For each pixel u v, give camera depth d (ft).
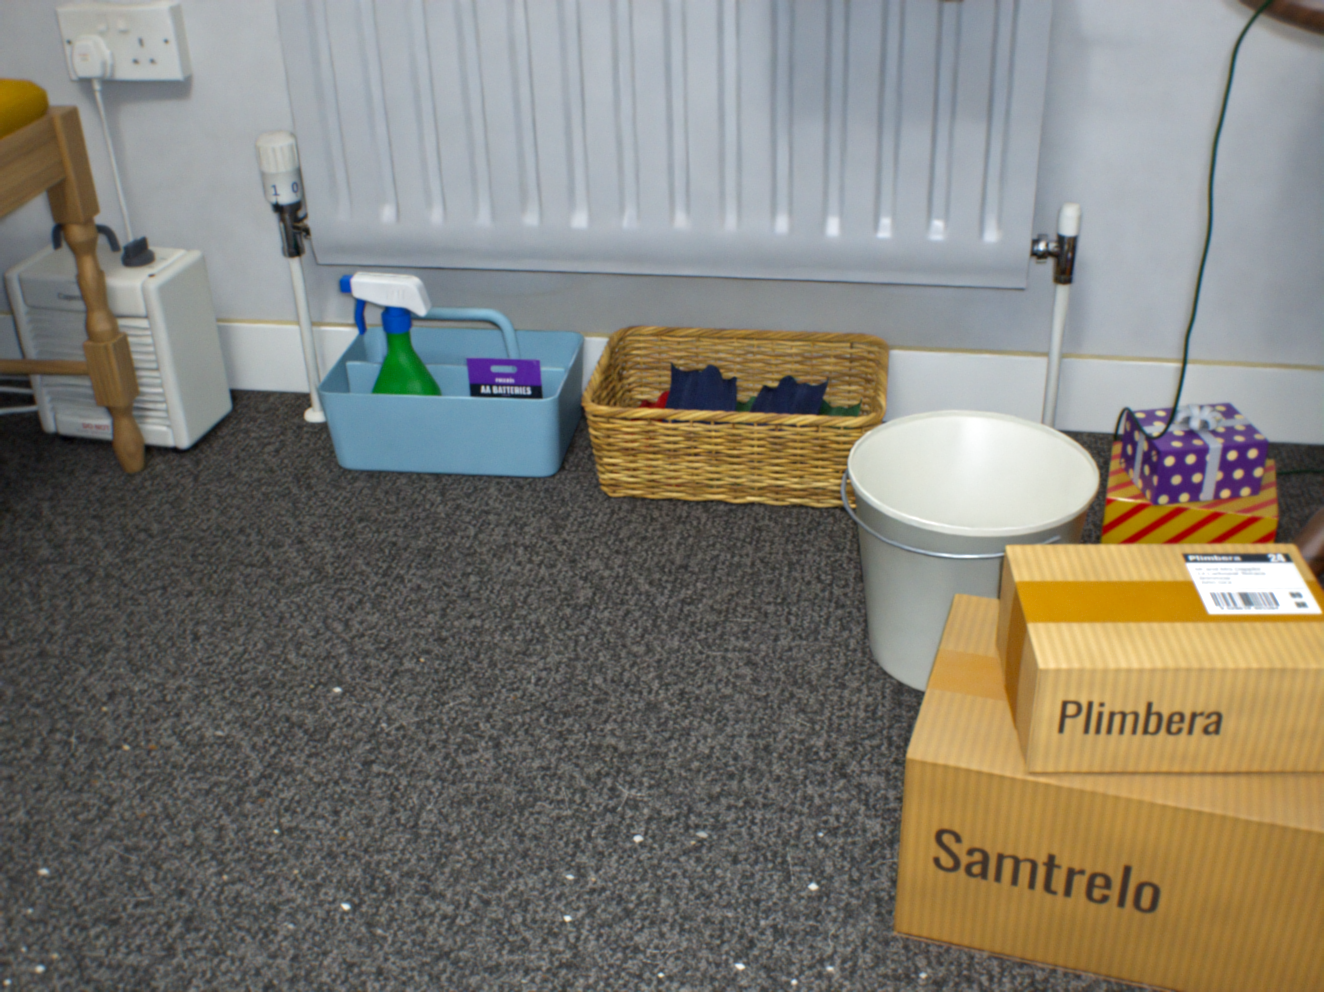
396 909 3.674
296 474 5.644
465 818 3.957
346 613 4.818
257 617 4.812
